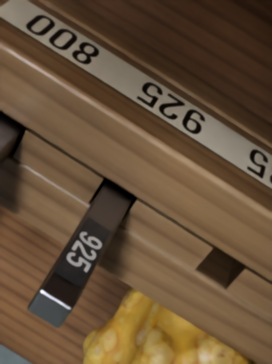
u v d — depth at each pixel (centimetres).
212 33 17.6
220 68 18.1
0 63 15.3
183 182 15.6
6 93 15.7
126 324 19.6
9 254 24.5
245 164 16.2
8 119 16.3
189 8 17.4
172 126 15.9
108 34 17.6
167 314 19.2
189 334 18.8
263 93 18.1
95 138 15.7
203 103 17.5
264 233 15.7
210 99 17.7
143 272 17.5
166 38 18.1
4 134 15.8
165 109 16.2
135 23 18.1
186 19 17.6
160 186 15.8
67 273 13.7
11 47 15.1
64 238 17.7
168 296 17.7
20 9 16.4
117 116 15.2
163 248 16.8
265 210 15.4
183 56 18.2
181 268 17.0
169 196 15.9
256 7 16.9
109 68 16.4
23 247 24.1
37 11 16.7
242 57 17.7
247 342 17.7
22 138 16.3
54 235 17.7
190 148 15.6
